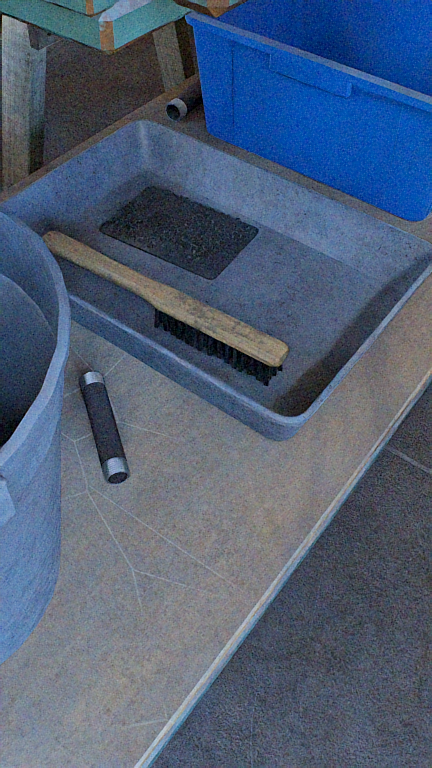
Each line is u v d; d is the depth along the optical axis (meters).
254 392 0.651
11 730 0.465
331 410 0.645
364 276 0.756
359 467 0.608
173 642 0.507
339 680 0.686
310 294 0.736
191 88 0.957
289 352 0.683
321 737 0.652
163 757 0.637
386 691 0.680
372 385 0.665
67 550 0.550
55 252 0.715
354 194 0.845
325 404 0.649
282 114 0.828
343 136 0.795
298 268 0.761
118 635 0.509
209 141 0.922
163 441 0.618
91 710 0.475
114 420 0.613
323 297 0.734
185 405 0.644
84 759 0.455
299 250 0.780
